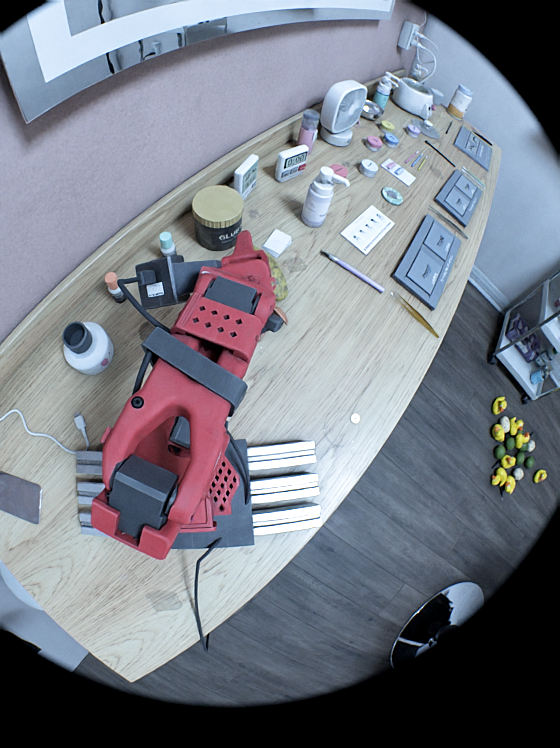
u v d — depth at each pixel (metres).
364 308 0.510
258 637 0.874
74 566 0.349
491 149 0.765
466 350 1.343
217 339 0.202
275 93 0.521
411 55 0.825
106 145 0.352
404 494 1.103
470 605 0.809
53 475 0.401
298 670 0.788
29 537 0.359
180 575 0.357
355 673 0.751
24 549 0.349
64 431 0.427
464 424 1.205
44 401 0.442
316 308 0.508
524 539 0.929
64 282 0.450
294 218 0.576
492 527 0.995
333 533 1.055
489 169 0.720
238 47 0.366
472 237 0.590
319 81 0.587
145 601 0.337
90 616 0.316
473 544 0.975
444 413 1.228
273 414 0.447
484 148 0.757
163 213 0.523
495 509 1.030
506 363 1.213
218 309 0.214
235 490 0.358
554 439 1.134
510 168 0.903
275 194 0.598
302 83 0.551
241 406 0.450
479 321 1.406
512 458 1.048
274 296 0.265
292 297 0.514
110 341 0.460
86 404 0.444
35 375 0.457
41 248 0.381
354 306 0.511
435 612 0.832
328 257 0.545
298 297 0.514
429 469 1.137
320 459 0.423
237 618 0.914
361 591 0.945
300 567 1.003
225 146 0.542
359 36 0.530
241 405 0.451
